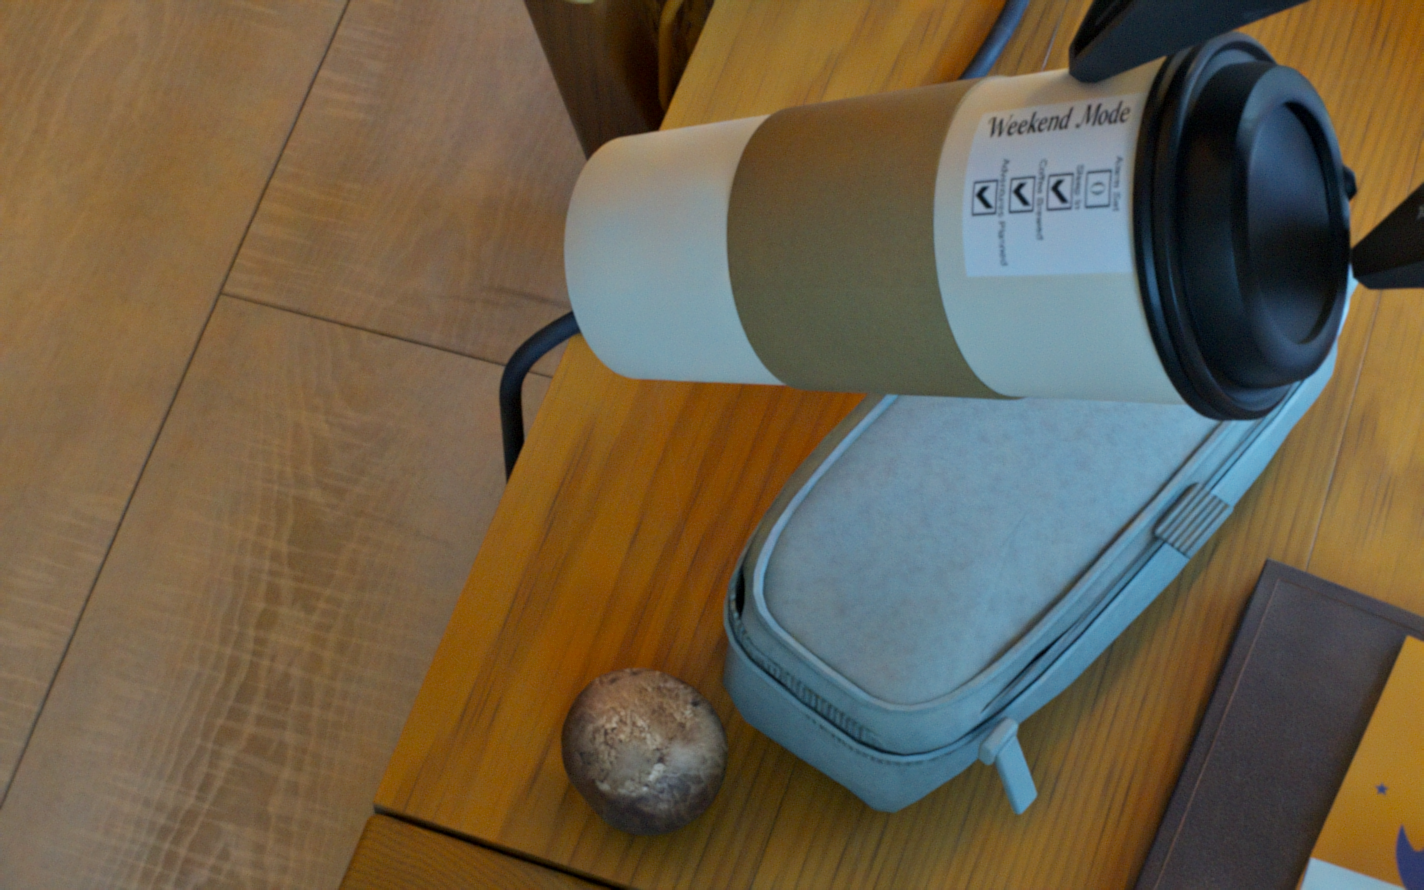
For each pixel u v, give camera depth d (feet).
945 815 3.124
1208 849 3.065
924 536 3.000
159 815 5.812
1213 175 2.124
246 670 5.964
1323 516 3.296
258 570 6.071
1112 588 3.004
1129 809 3.128
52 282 6.395
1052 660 2.989
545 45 3.761
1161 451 3.055
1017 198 2.193
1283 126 2.209
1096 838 3.112
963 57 3.589
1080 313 2.182
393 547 6.099
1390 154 3.530
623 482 3.308
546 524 3.282
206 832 5.797
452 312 6.368
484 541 3.272
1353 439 3.343
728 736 3.164
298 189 6.514
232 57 6.683
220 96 6.631
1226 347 2.158
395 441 6.217
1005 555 2.991
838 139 2.306
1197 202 2.125
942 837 3.112
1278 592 3.207
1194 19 2.062
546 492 3.301
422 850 3.099
